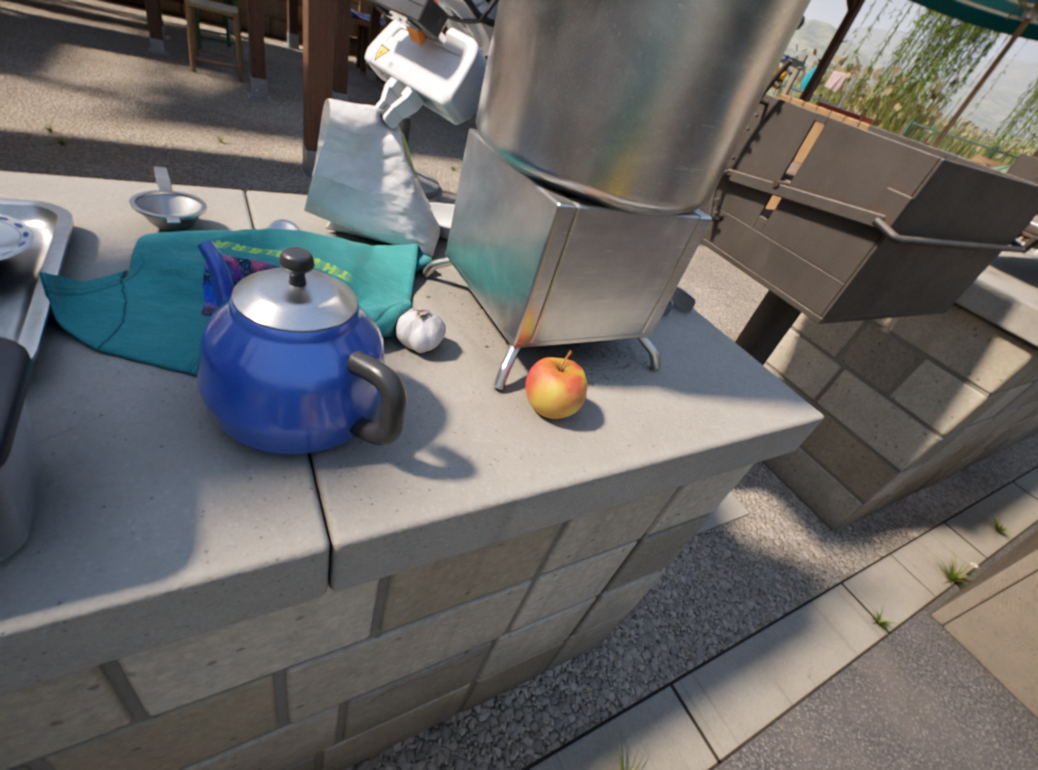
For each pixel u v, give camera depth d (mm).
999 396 1258
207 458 355
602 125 376
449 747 862
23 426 282
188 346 424
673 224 479
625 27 339
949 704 1187
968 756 1098
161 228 555
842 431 1491
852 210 764
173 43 4017
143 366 405
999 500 1950
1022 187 849
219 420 347
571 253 444
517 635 735
